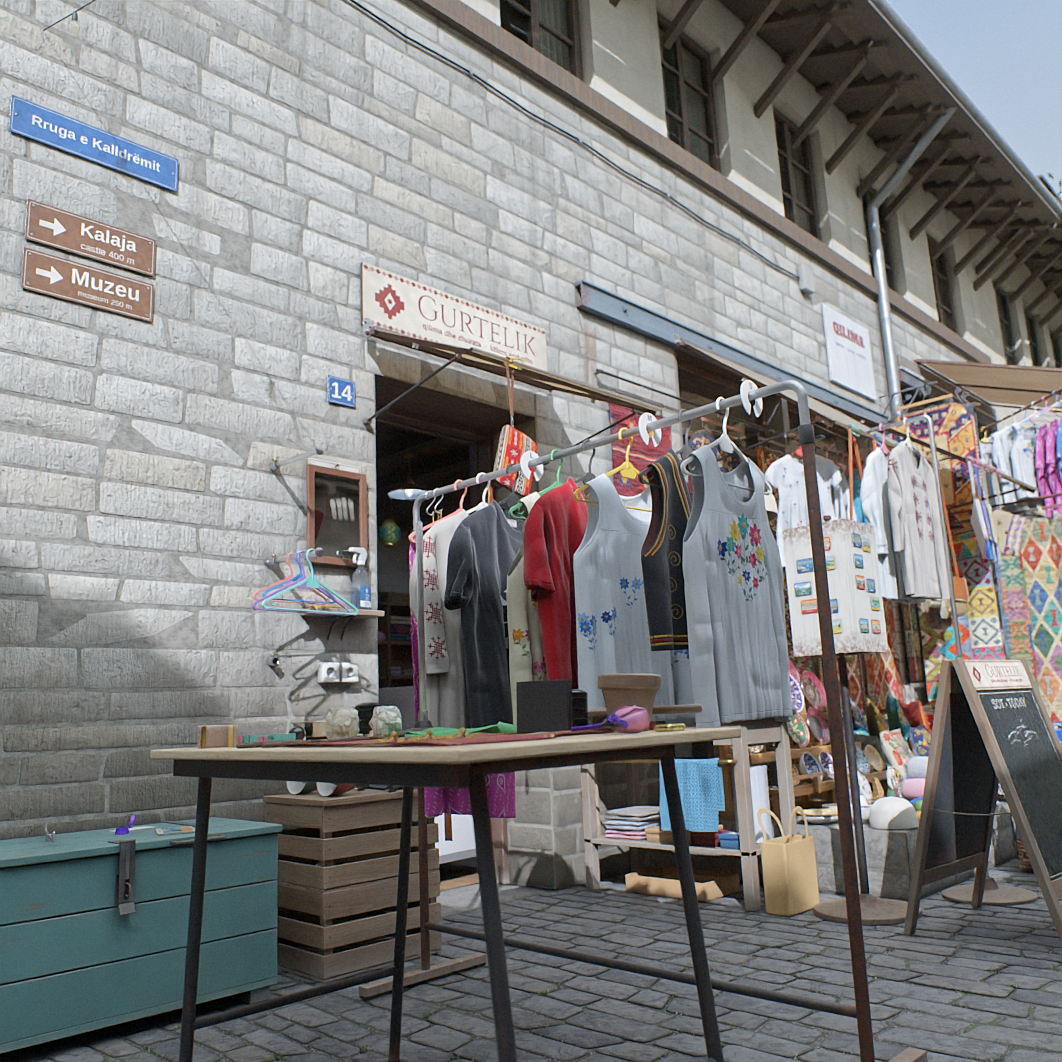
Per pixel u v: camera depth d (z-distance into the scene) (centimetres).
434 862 312.9
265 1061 215.1
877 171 779.2
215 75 351.6
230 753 157.6
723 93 648.7
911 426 723.5
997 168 838.3
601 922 343.2
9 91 294.9
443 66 443.9
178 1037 234.8
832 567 346.6
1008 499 730.8
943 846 313.2
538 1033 226.7
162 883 246.1
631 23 574.5
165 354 319.0
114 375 305.0
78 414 294.5
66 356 294.6
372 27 414.5
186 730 302.8
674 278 560.1
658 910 359.4
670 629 205.7
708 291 586.1
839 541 346.1
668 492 215.9
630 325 513.1
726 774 423.3
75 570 286.1
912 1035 213.3
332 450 362.2
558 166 495.9
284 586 337.5
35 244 293.2
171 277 325.1
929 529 390.5
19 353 284.7
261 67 367.4
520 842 427.4
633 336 519.4
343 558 353.8
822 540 198.6
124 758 287.4
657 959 290.0
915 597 378.7
